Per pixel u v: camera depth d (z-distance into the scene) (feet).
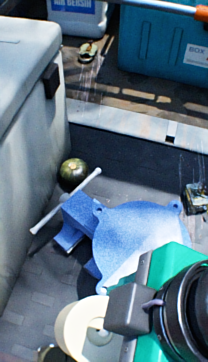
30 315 2.067
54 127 2.213
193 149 2.873
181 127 3.021
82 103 3.182
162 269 0.706
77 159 2.567
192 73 3.225
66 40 3.824
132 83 3.364
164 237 1.778
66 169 2.509
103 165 2.763
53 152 2.339
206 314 0.493
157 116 3.095
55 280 2.209
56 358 1.863
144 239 1.769
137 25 2.928
